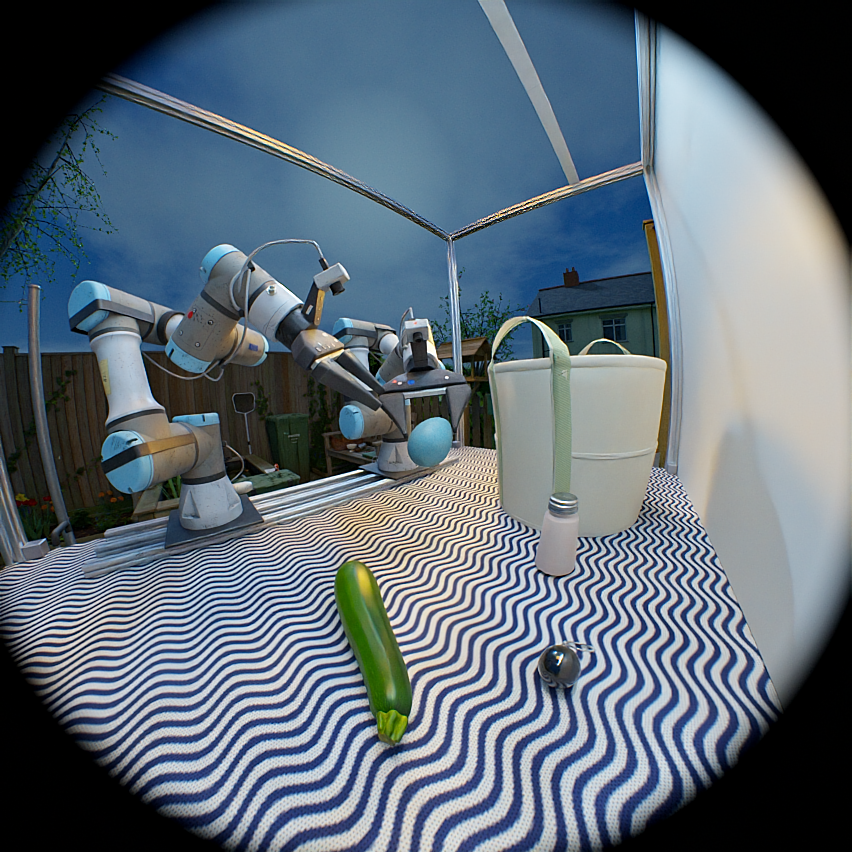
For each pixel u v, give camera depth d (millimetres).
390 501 590
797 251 107
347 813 79
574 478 360
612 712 118
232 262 244
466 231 977
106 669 128
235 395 2914
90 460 1718
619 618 202
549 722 124
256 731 118
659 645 158
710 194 226
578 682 149
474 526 455
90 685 110
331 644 209
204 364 281
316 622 237
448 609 260
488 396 2166
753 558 162
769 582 131
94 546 296
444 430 347
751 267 175
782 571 119
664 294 1105
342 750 114
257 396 3132
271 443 3089
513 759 104
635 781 76
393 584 308
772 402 162
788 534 122
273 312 265
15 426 1222
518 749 110
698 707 100
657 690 123
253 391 3081
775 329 151
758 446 184
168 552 316
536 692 149
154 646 165
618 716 114
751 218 155
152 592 234
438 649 205
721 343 283
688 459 464
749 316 195
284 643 204
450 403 382
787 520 126
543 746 108
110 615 182
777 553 130
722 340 279
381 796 88
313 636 217
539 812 74
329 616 248
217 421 424
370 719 138
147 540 333
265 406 3221
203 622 210
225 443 450
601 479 343
